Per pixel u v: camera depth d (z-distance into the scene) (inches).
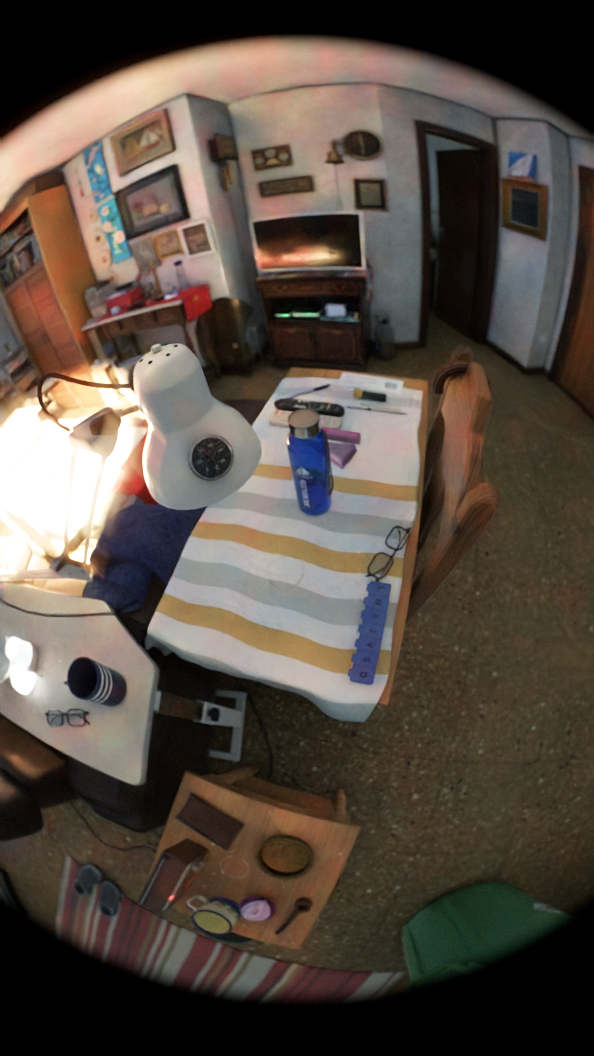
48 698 19.55
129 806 17.19
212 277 71.25
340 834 16.85
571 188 28.53
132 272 71.43
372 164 46.74
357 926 18.22
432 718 39.07
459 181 56.55
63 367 88.60
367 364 88.73
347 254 62.42
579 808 22.08
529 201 41.95
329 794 34.41
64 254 56.50
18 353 79.26
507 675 40.37
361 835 29.75
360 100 27.14
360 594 23.22
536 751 31.76
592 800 21.84
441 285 102.44
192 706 26.68
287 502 28.75
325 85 23.35
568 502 56.50
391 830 29.58
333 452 30.57
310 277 67.57
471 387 18.50
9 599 25.70
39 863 19.35
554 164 23.50
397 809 31.58
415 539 25.29
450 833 27.32
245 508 28.88
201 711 28.41
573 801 23.54
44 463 45.69
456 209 68.07
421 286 79.74
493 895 14.38
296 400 36.01
